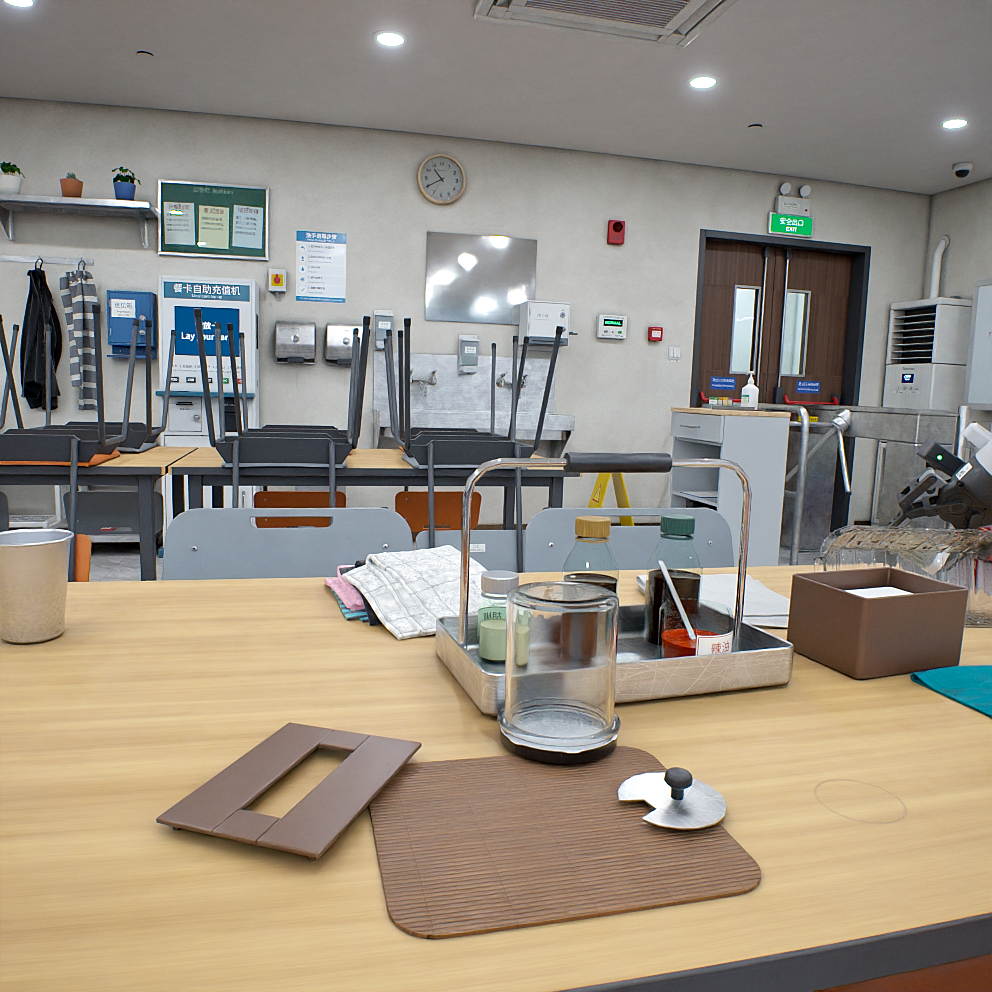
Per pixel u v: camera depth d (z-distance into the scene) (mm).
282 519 3213
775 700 649
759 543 4074
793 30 3213
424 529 3370
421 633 788
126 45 3548
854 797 490
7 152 4254
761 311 5624
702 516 1309
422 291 4899
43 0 3104
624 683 623
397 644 764
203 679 655
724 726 595
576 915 368
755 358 5661
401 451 3068
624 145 4867
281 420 4811
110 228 4436
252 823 422
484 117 4448
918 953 366
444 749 544
